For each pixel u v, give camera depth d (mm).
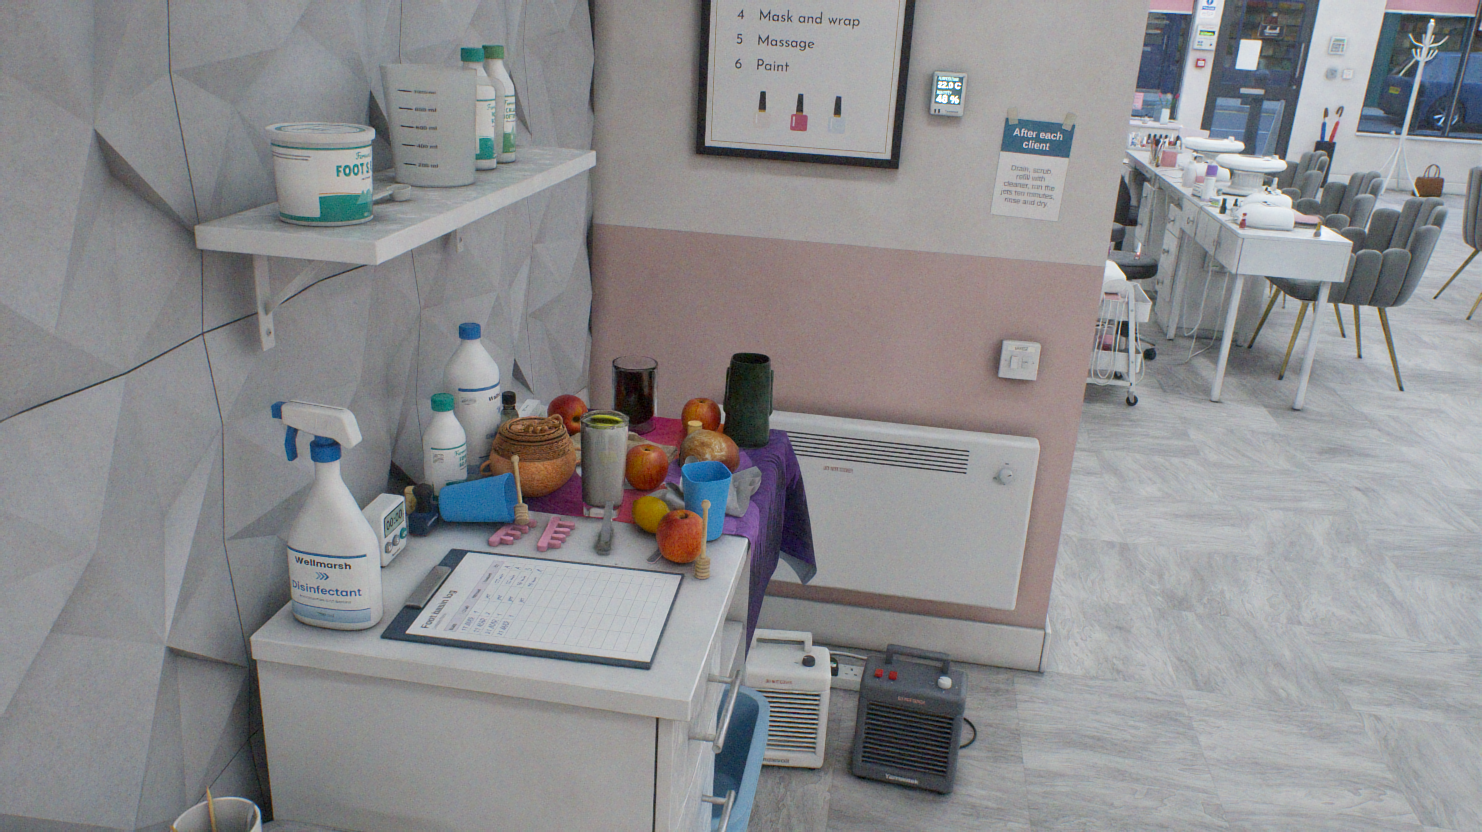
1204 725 2712
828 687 2394
